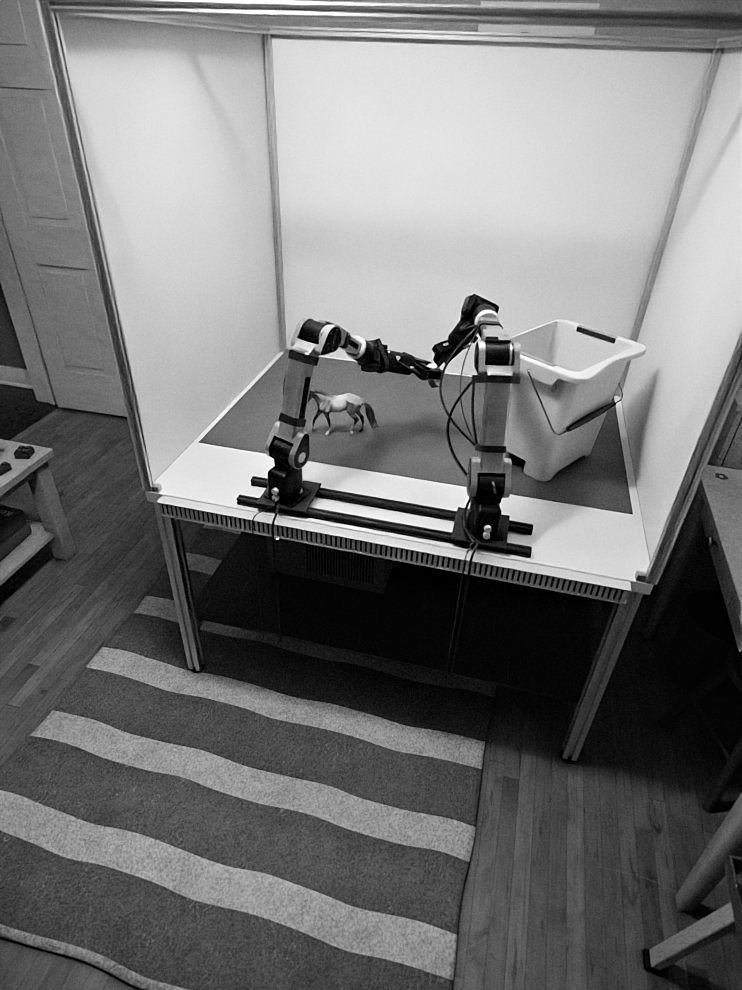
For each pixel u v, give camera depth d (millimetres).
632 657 2147
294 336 1431
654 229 1857
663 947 1376
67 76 1094
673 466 1383
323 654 2109
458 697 1980
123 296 1381
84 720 1871
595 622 2277
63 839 1592
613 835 1649
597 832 1654
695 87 1650
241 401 2029
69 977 1361
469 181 1908
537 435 1631
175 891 1501
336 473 1699
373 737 1858
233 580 2064
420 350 2254
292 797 1700
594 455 1818
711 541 1666
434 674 2055
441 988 1357
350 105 1873
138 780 1726
